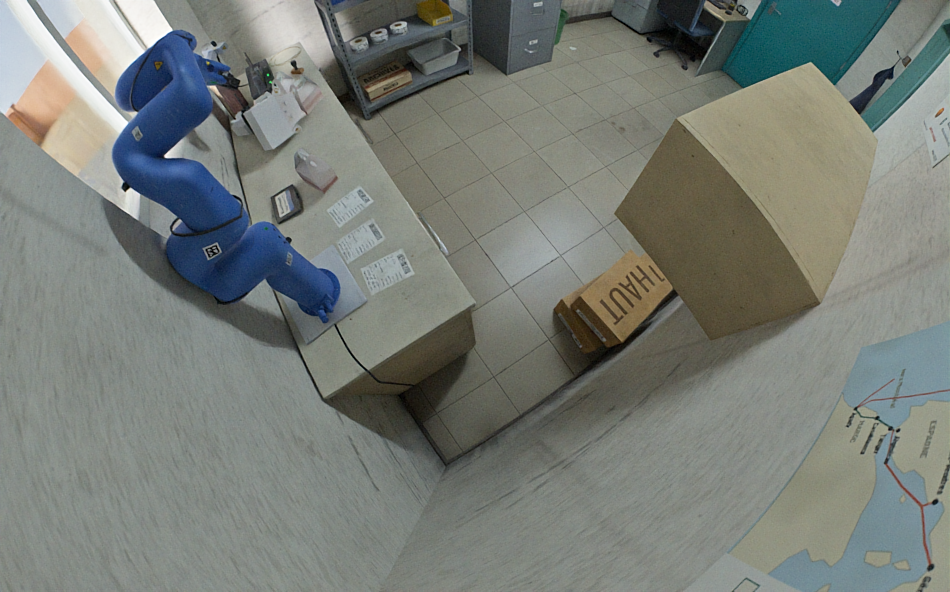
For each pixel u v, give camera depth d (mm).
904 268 174
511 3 1615
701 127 409
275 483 378
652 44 2511
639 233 663
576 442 648
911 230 186
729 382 392
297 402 605
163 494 185
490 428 1511
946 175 123
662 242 611
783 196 378
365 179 895
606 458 470
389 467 828
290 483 411
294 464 457
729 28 1800
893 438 87
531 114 2099
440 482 1084
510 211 1857
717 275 514
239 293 500
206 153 713
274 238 507
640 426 498
